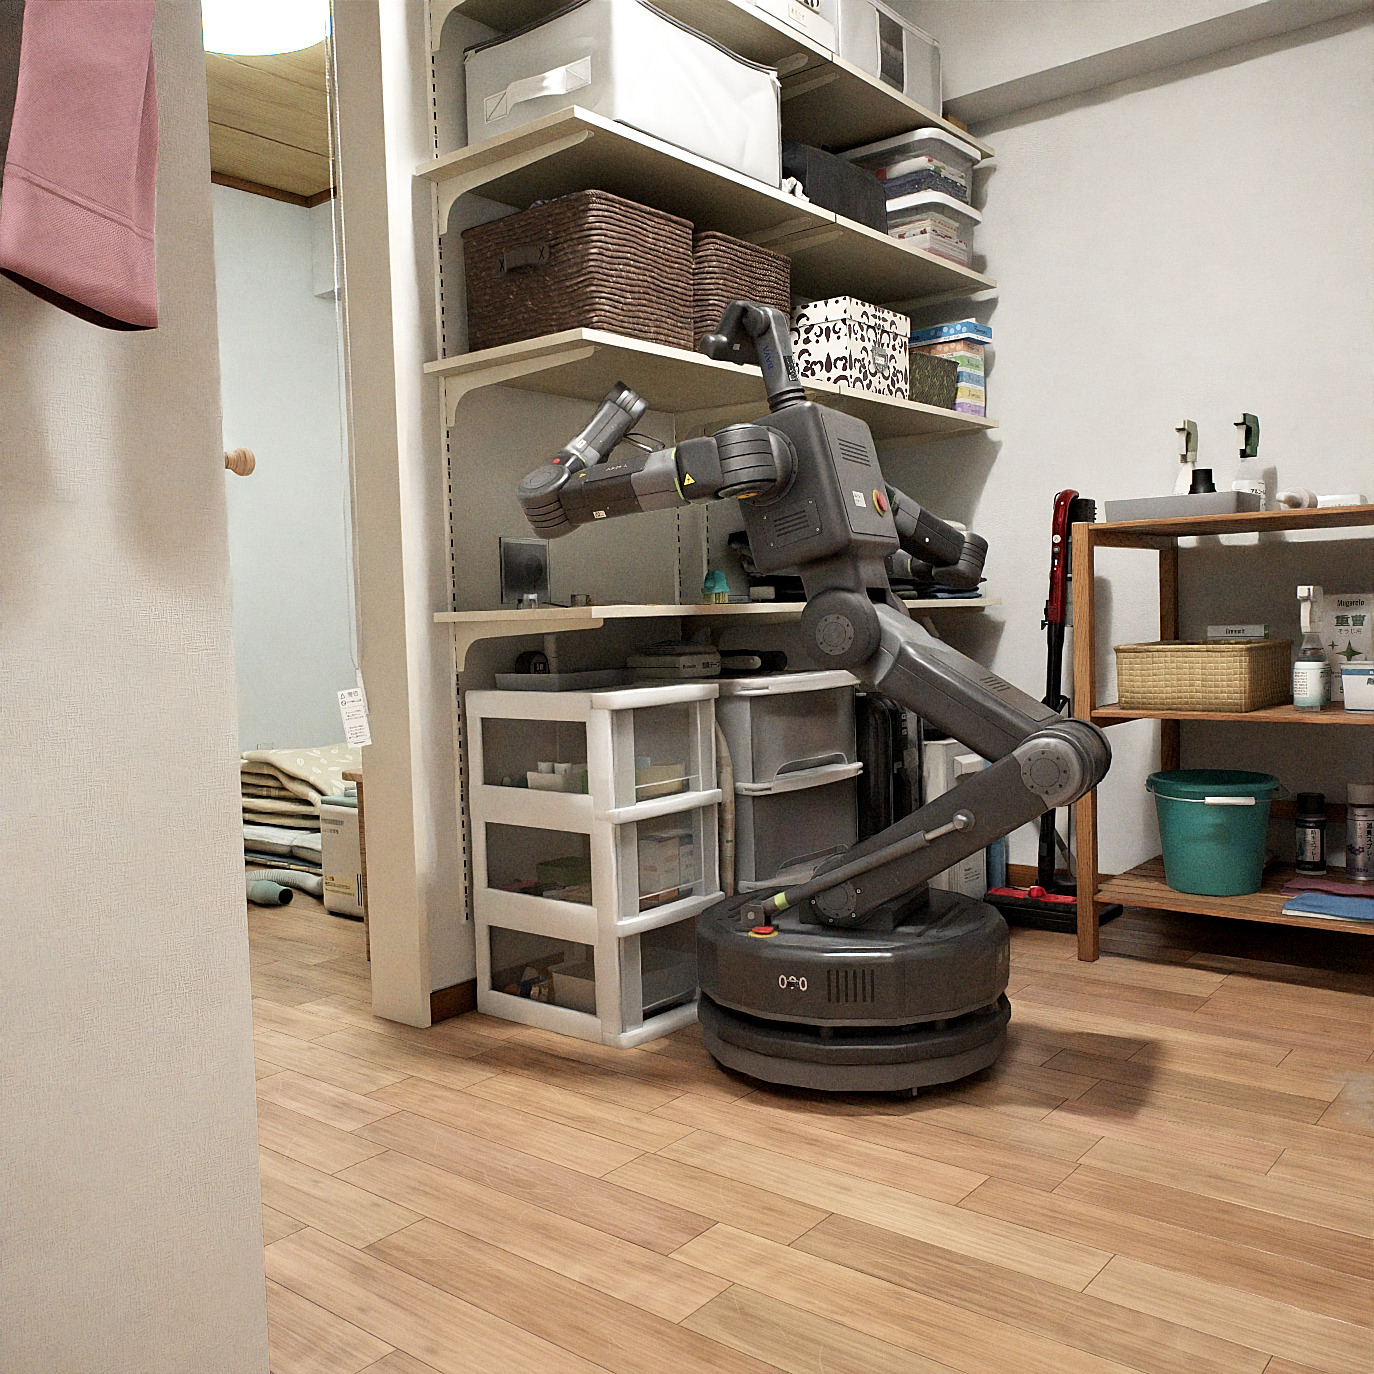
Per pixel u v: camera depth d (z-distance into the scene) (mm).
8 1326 830
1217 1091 1969
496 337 2375
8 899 827
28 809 836
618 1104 1989
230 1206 953
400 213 2343
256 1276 971
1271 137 2930
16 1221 833
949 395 3206
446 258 2429
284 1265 1520
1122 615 3216
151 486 899
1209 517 2486
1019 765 1871
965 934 1990
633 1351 1321
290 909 3423
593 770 2240
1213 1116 1875
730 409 2842
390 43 2314
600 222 2212
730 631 3138
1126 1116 1884
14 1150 832
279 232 4840
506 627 2348
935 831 1911
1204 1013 2340
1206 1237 1521
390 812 2407
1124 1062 2105
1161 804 2706
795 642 3359
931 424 3236
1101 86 3169
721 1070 2124
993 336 3390
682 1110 1957
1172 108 3064
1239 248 2988
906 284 3251
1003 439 3389
